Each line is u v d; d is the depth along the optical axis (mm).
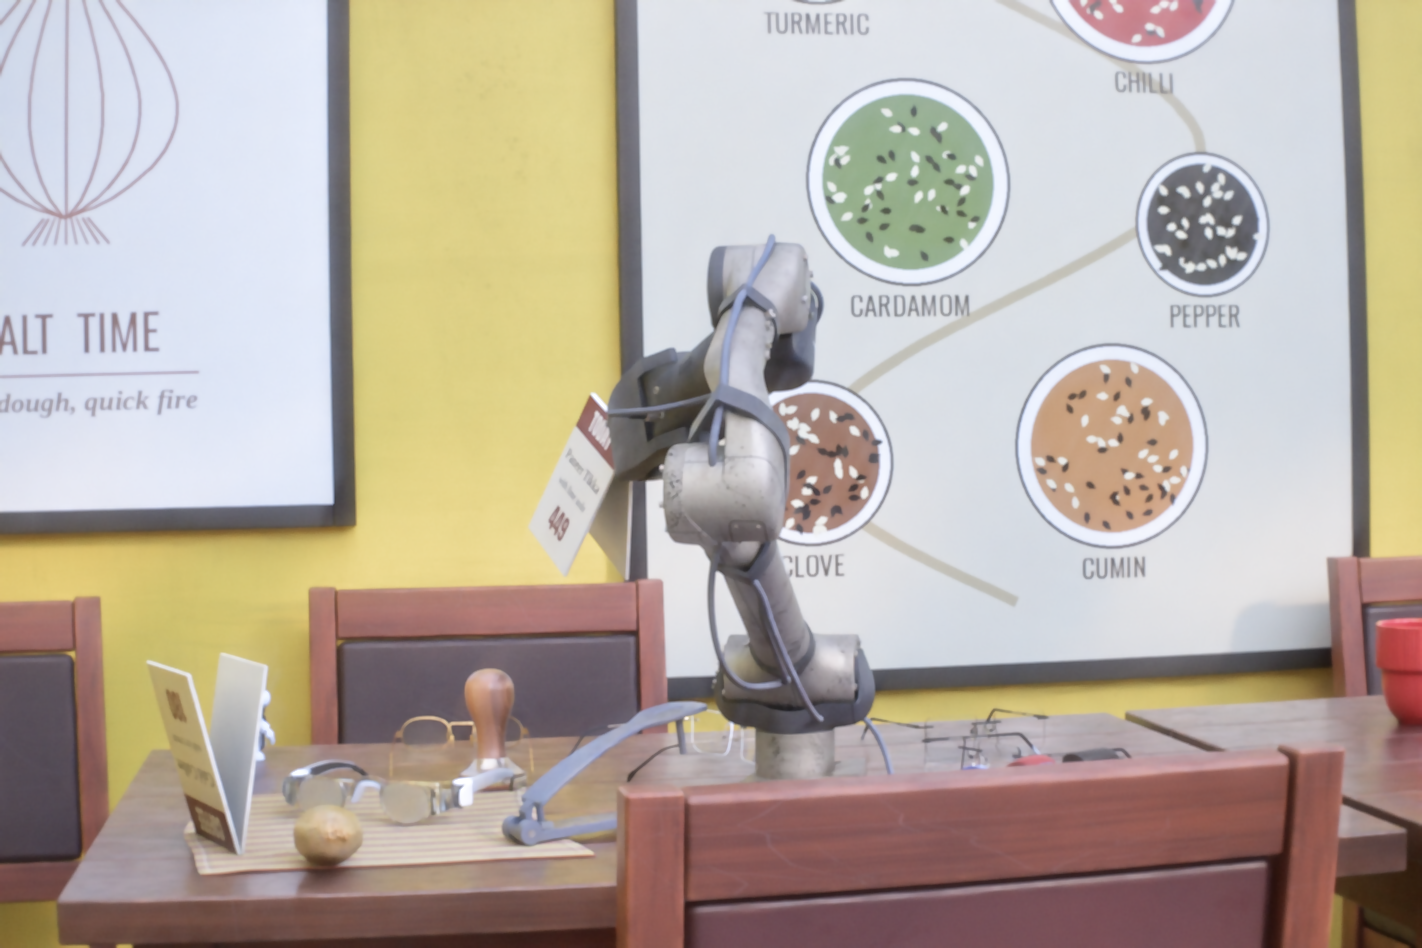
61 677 2405
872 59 2678
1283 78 2762
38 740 2391
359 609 2528
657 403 1772
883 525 2694
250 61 2563
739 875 1147
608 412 1749
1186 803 1196
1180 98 2741
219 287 2564
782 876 1152
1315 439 2780
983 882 1189
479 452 2637
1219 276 2754
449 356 2629
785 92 2663
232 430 2571
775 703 1732
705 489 1417
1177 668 2754
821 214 2673
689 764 1951
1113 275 2732
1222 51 2749
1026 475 2720
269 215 2571
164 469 2559
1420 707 2032
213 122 2558
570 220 2647
